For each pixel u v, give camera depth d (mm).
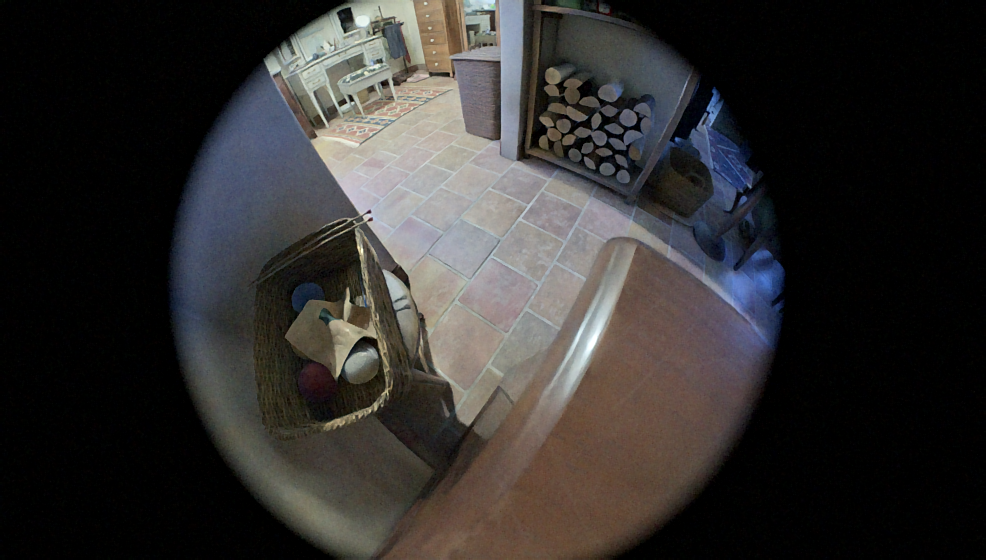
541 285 879
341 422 220
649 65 588
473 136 1402
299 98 1599
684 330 52
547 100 1105
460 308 863
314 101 1541
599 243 944
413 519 207
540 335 792
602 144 911
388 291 427
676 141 1040
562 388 52
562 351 59
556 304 838
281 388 285
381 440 507
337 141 1649
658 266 62
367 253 362
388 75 1594
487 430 261
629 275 62
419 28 1638
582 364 53
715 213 994
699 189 783
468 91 1103
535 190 1114
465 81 1046
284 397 281
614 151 1030
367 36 1464
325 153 1574
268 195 329
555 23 656
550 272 899
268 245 380
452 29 1612
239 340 363
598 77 812
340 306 404
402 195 1178
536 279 891
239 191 269
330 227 369
